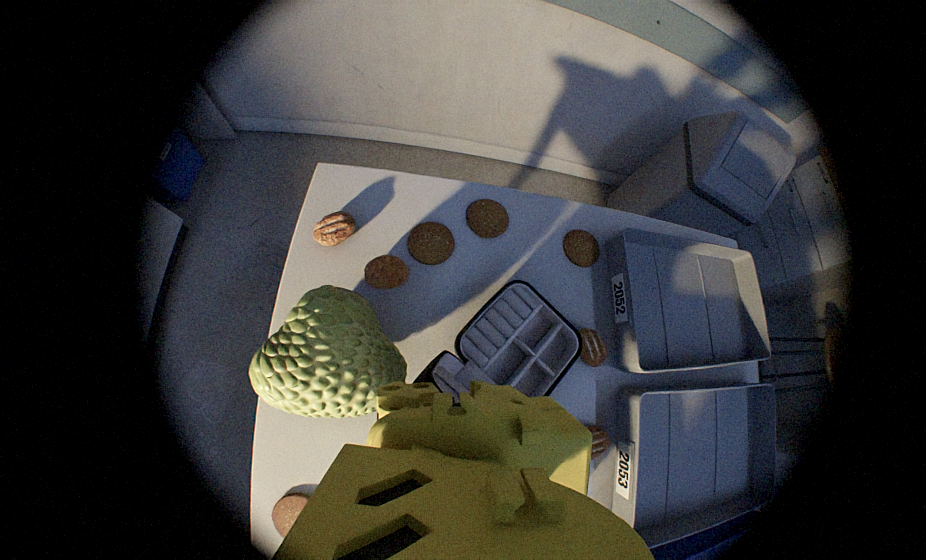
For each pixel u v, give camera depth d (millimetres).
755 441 299
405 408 75
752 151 740
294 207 1135
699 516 247
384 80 999
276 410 211
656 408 285
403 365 193
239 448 821
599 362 275
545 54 880
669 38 737
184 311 897
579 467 72
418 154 1351
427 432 65
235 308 961
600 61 881
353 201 282
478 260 295
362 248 271
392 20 764
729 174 789
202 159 1062
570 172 1509
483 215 306
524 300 267
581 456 72
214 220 1028
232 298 968
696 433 287
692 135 906
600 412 276
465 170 1383
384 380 172
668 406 289
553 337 259
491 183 1394
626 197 1301
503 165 1445
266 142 1187
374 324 204
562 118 1165
